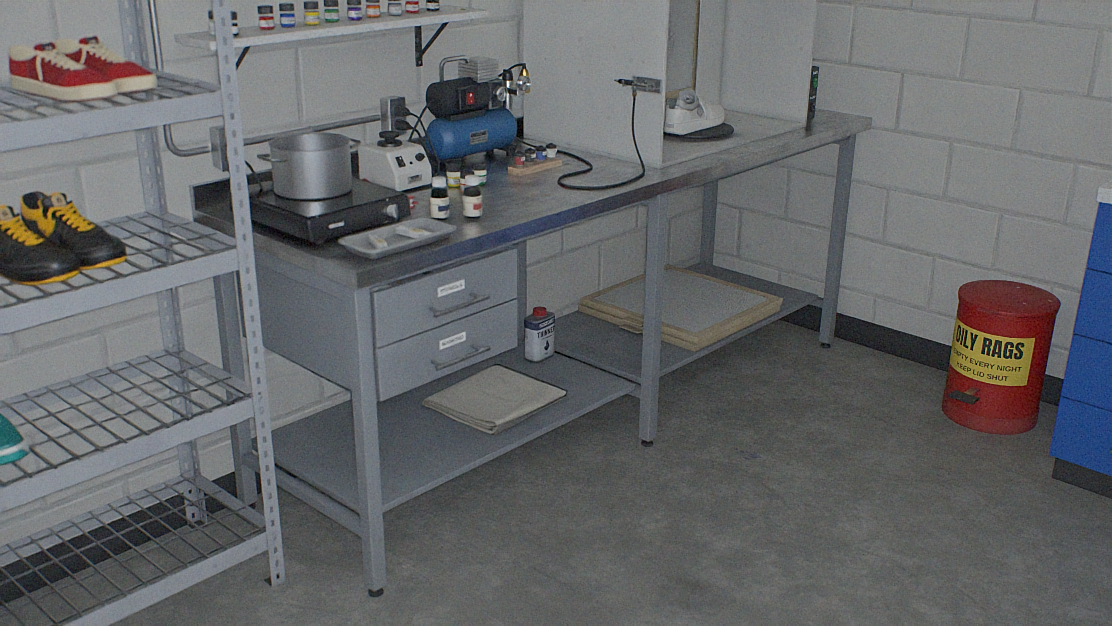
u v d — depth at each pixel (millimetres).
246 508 2824
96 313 2674
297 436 3073
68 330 2634
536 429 3125
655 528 3031
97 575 2808
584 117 3322
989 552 2941
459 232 2621
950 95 3707
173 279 2345
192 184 2759
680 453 3416
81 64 2313
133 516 2893
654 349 3325
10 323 2118
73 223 2331
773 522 3064
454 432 3103
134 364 2743
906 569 2866
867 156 3973
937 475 3309
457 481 3249
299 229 2530
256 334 2533
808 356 4097
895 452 3435
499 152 3340
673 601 2733
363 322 2465
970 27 3601
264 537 2711
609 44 3183
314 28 2743
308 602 2714
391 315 2507
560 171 3144
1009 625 2659
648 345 3325
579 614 2682
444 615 2673
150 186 2689
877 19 3810
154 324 2795
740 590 2777
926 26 3700
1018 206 3651
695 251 4473
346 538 2971
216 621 2643
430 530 3011
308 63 2922
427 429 3118
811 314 4311
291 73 2892
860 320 4169
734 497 3183
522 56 3483
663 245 3218
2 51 2363
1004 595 2768
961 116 3700
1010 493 3218
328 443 3038
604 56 3207
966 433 3555
